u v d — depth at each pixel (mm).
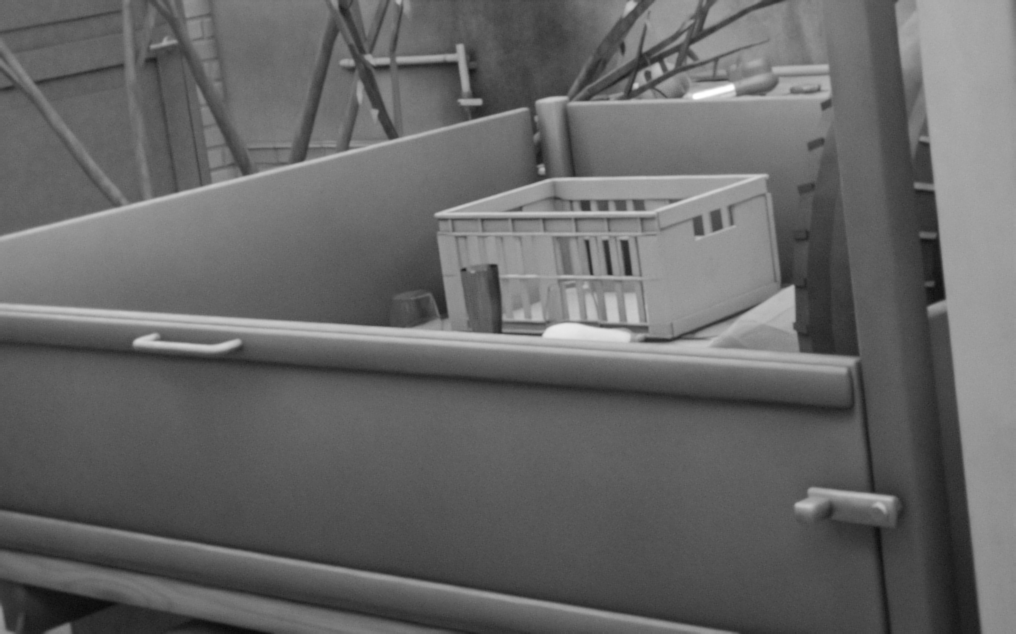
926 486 2040
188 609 2801
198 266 3786
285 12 7526
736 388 2127
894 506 2026
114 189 5241
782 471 2128
